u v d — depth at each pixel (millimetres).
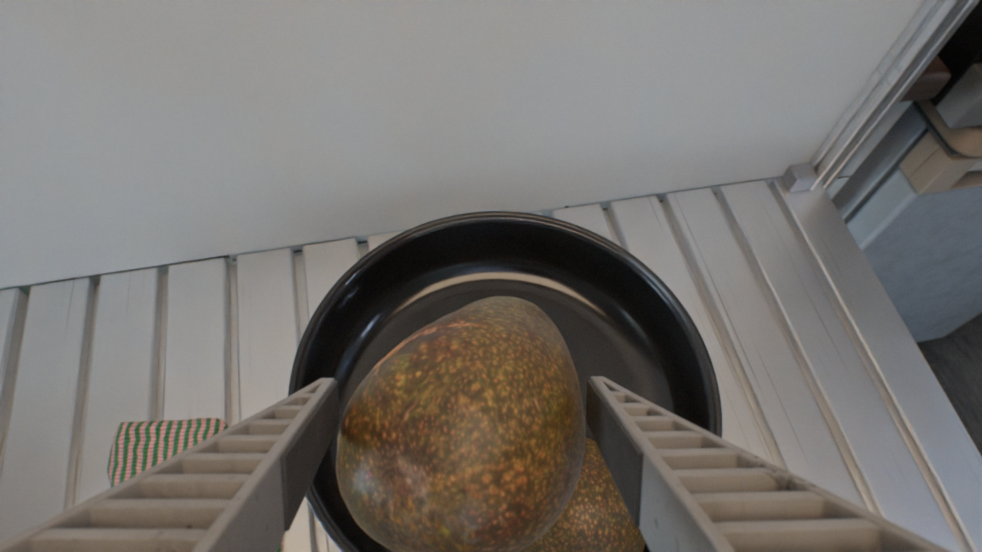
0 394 418
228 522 100
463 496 156
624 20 365
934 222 886
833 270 498
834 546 99
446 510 156
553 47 372
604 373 437
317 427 157
